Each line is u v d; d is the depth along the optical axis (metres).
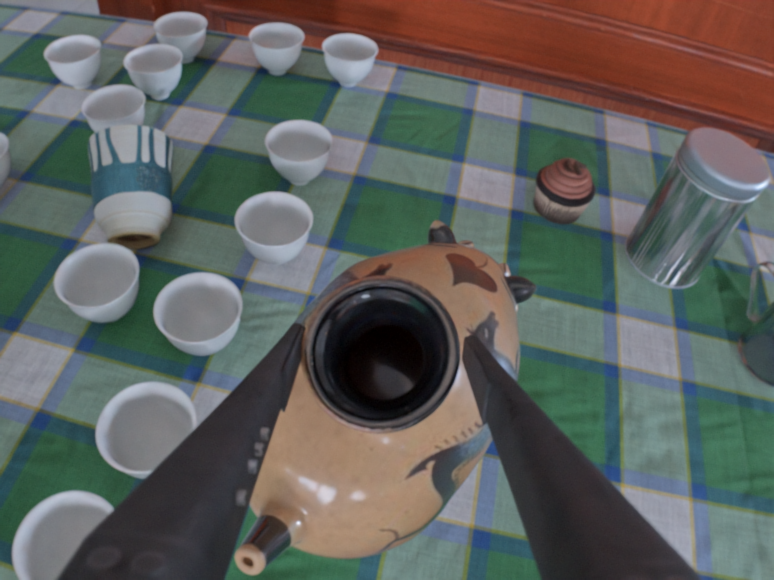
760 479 0.469
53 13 0.834
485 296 0.225
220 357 0.497
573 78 0.862
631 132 0.764
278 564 0.399
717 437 0.491
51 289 0.522
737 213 0.513
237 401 0.128
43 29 0.803
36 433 0.437
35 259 0.542
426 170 0.671
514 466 0.124
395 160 0.677
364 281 0.182
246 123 0.696
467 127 0.731
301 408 0.202
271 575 0.394
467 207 0.639
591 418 0.493
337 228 0.602
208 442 0.109
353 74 0.728
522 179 0.678
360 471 0.195
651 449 0.479
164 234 0.576
